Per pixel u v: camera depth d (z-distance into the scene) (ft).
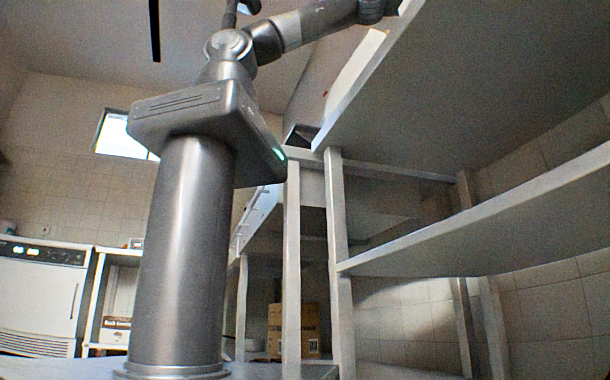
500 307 2.850
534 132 2.751
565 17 1.611
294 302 2.643
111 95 11.650
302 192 3.242
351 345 2.260
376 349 4.916
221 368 1.659
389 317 4.730
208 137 2.026
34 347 6.100
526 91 2.239
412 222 4.536
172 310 1.553
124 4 8.736
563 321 2.339
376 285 5.201
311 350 5.501
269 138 2.348
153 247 1.709
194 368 1.482
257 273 7.635
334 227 2.618
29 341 6.110
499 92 2.263
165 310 1.548
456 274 2.758
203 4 8.935
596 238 1.697
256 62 2.634
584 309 2.187
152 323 1.522
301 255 5.669
